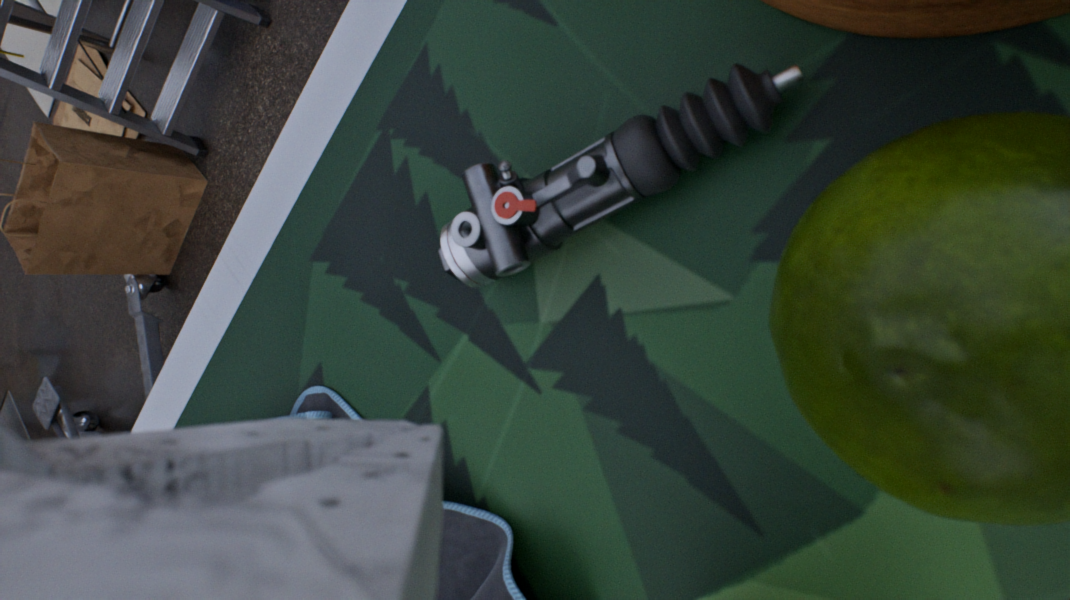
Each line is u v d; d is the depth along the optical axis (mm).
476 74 216
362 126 244
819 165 161
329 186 255
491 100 213
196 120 1718
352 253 249
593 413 196
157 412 332
